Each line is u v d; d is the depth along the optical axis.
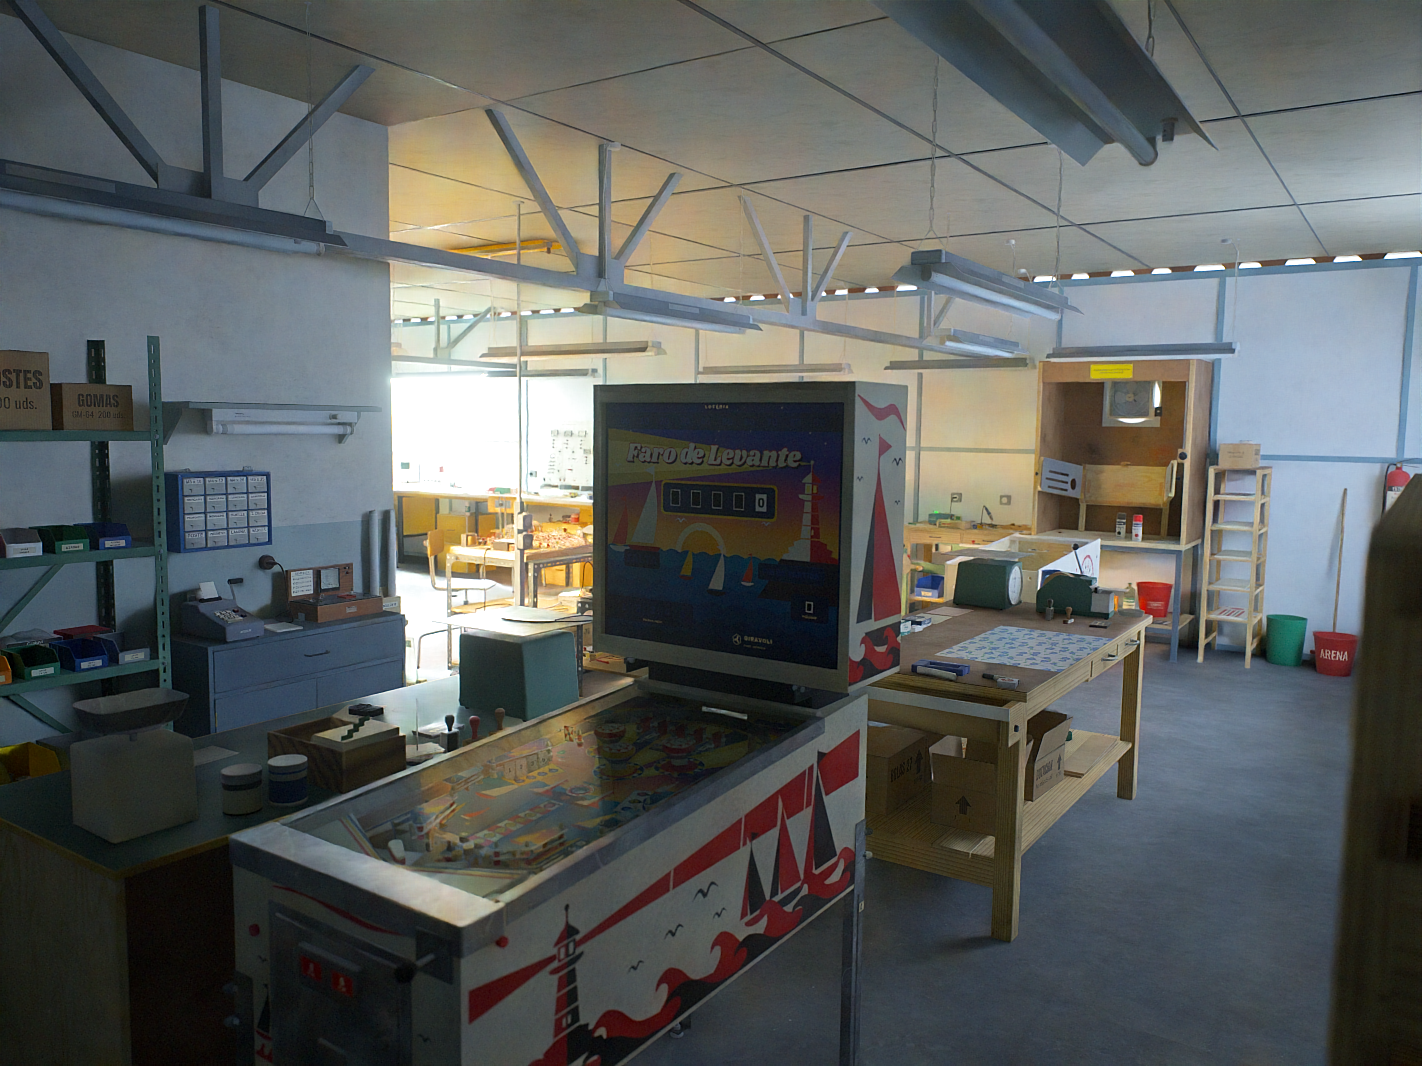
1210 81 3.938
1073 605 4.823
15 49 3.476
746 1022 3.046
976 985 3.265
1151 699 6.780
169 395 3.970
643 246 7.753
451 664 6.897
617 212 6.529
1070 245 7.464
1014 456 9.194
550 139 4.866
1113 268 8.493
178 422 4.005
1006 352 7.315
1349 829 0.750
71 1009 1.984
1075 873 4.101
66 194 2.665
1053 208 6.234
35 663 3.456
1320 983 3.304
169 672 3.631
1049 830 4.538
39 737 3.673
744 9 3.322
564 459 11.827
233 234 3.135
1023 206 6.188
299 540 4.464
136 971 1.901
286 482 4.397
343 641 4.264
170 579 4.018
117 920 1.866
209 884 2.006
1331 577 7.923
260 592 4.331
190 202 2.985
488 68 3.906
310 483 4.491
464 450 12.984
